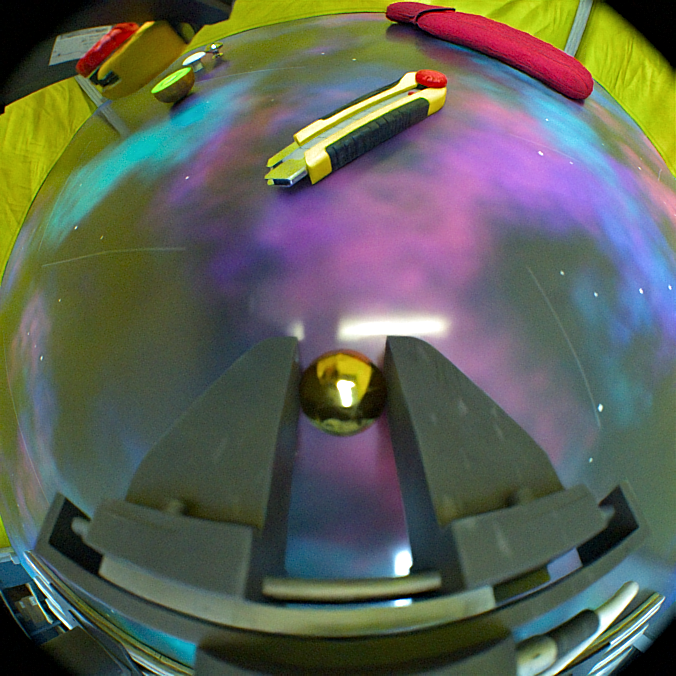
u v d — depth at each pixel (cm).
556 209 13.0
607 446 9.9
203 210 15.1
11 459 13.4
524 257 12.5
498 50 16.2
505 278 12.4
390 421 9.3
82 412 13.2
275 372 8.2
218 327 13.2
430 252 13.0
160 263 14.6
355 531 10.7
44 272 17.2
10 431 14.1
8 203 17.8
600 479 9.6
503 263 12.6
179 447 5.6
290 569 10.5
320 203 14.2
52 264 17.1
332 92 16.9
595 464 9.8
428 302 12.5
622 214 12.5
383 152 14.7
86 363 13.9
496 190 13.5
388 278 12.9
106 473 12.2
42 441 13.2
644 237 11.9
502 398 11.3
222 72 21.1
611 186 13.1
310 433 11.8
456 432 6.2
